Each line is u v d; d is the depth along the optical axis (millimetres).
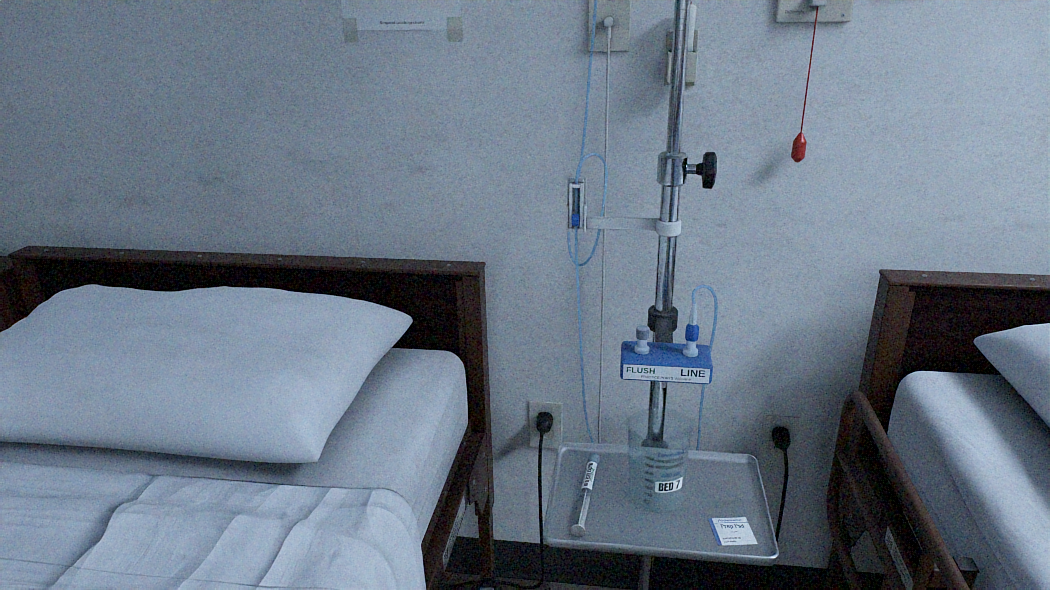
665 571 1638
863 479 1250
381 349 1192
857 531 1269
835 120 1214
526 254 1387
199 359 993
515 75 1258
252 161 1390
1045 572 764
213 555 812
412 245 1413
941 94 1176
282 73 1314
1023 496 872
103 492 926
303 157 1372
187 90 1352
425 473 1039
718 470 1057
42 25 1342
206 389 960
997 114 1176
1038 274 1267
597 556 1648
